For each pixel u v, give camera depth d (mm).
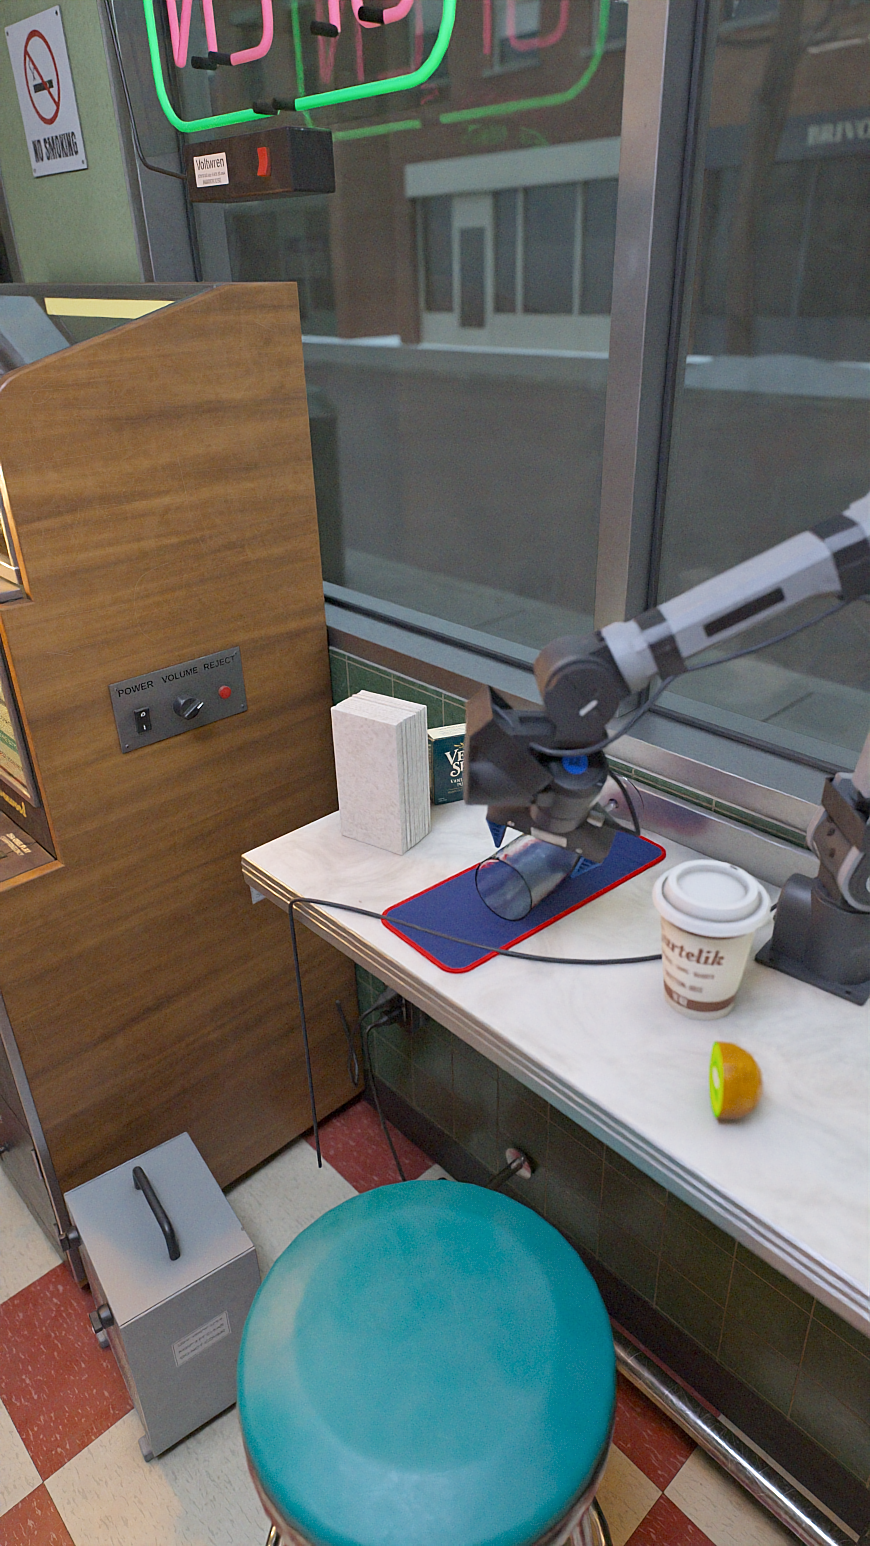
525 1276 910
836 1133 728
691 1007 832
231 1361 1394
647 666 725
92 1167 1513
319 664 1498
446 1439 789
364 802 1080
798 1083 772
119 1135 1530
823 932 855
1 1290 1626
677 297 977
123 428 1169
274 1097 1756
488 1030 839
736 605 705
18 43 1566
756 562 722
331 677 1527
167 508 1241
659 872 1040
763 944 927
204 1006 1565
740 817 1035
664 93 881
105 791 1312
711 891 806
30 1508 1344
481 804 781
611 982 884
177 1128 1613
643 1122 741
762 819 1017
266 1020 1676
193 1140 1648
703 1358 1411
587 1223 1517
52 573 1167
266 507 1342
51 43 1498
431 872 1051
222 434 1261
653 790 1098
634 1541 1290
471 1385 825
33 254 1780
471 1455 778
